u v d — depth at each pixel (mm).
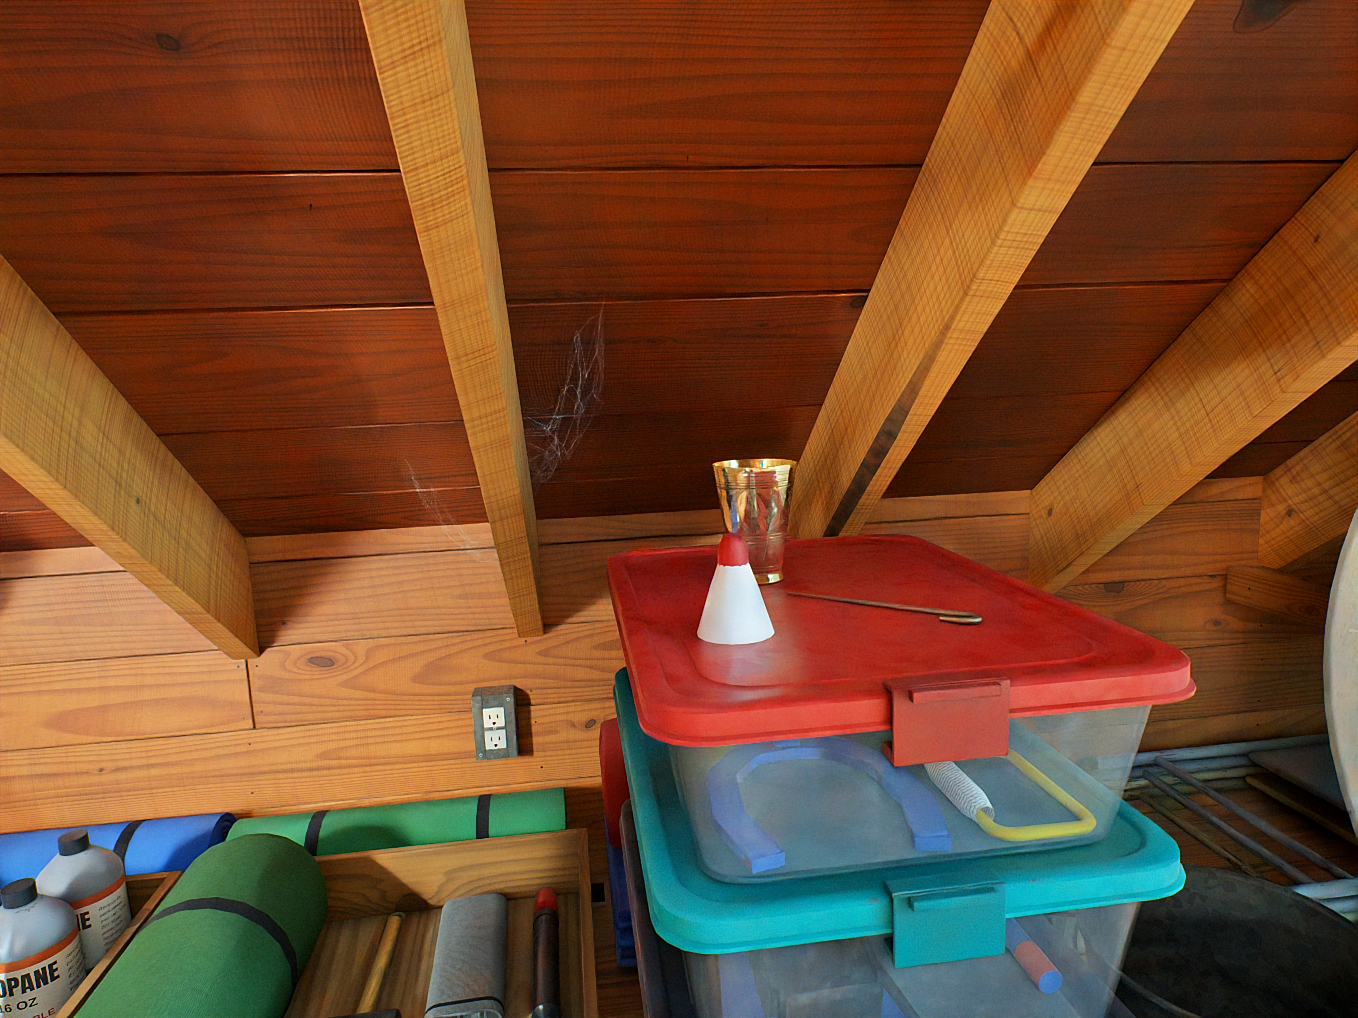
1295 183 928
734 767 757
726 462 916
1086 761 1572
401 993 1080
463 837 1344
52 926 991
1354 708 1020
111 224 805
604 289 958
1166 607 1629
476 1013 1035
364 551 1417
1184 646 1647
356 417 1125
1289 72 797
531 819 1367
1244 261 1038
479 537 1439
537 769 1512
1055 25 614
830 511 1212
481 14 665
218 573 1275
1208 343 1109
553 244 889
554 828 1362
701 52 714
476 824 1356
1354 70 804
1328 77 807
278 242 846
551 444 1239
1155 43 564
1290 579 1502
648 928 839
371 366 1035
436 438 1192
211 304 912
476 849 1246
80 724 1399
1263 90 813
